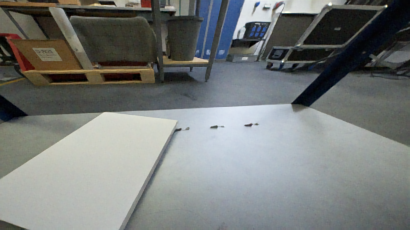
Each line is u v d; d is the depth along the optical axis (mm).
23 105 797
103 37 1019
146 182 179
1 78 1406
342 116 693
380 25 273
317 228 144
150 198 171
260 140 277
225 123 337
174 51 1159
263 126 325
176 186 186
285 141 275
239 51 3051
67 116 365
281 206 164
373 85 1240
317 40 1549
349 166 219
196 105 809
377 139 282
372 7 1319
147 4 1823
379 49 1679
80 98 905
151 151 213
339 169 213
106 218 135
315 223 148
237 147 258
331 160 230
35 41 964
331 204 166
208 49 2587
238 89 1107
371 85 1240
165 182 191
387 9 251
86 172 181
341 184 190
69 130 306
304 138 284
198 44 2493
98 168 186
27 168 187
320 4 2491
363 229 144
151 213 156
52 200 150
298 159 231
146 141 234
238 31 2580
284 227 145
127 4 1897
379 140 279
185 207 162
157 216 154
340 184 190
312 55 1757
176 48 1127
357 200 171
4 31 2316
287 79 1442
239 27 2655
